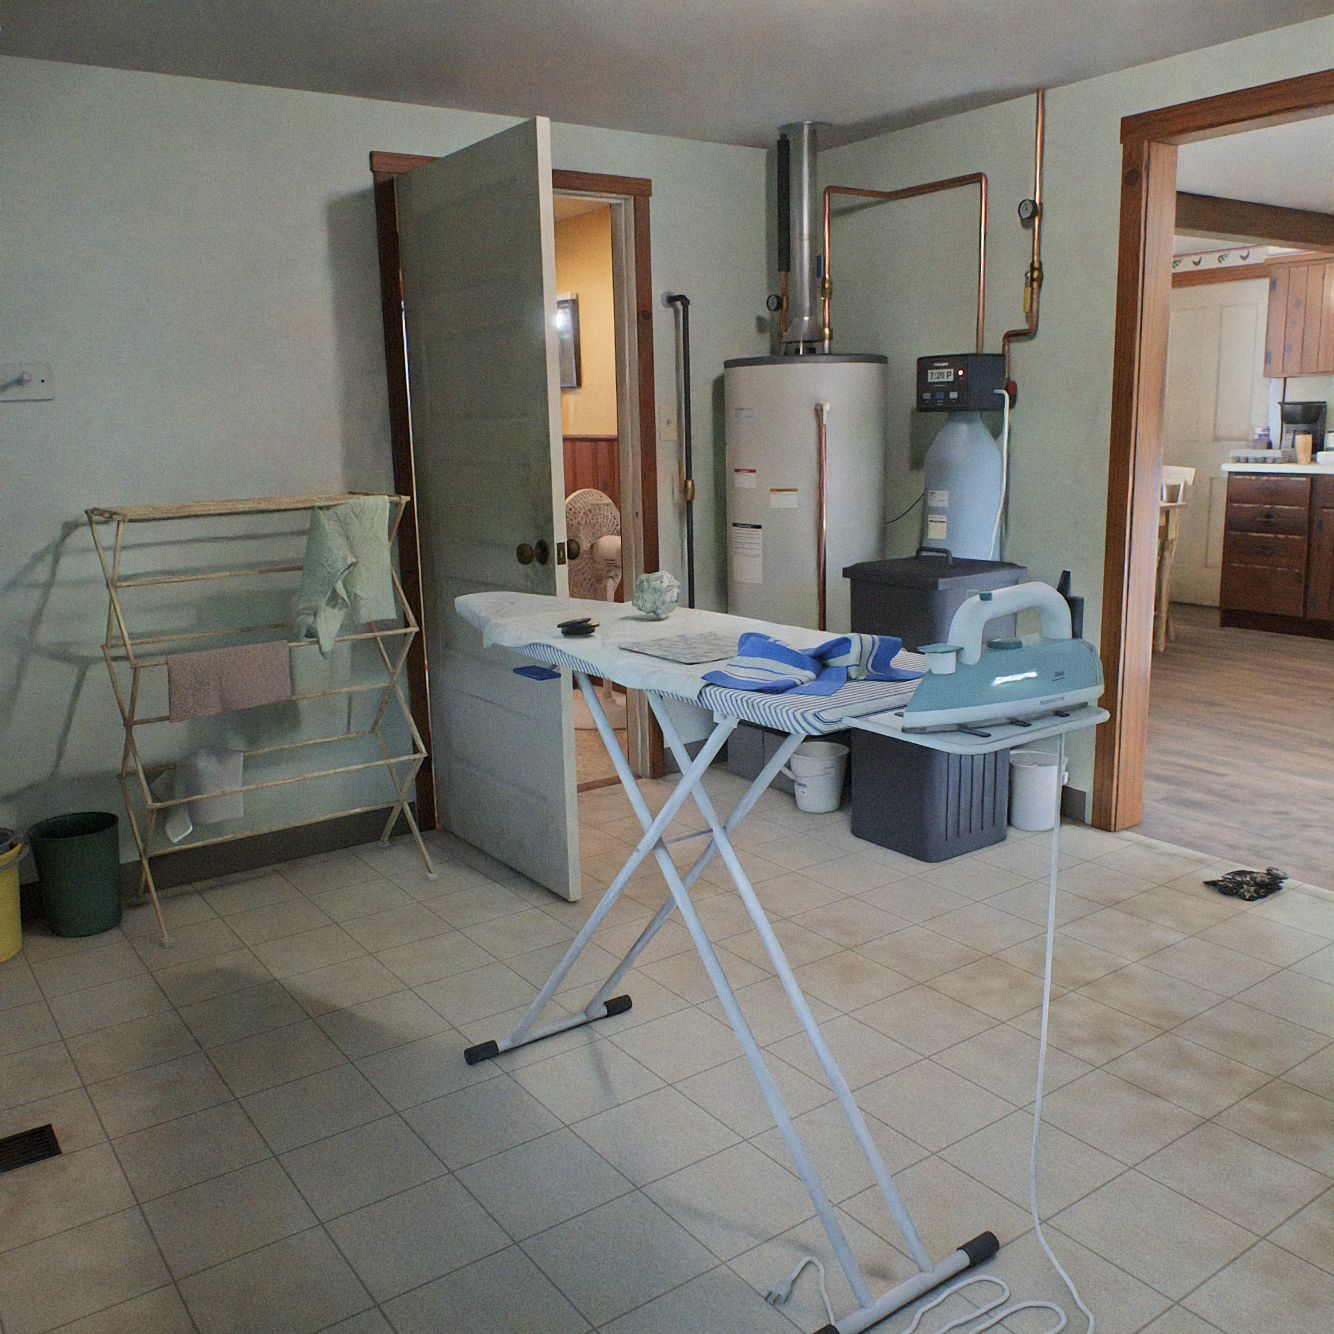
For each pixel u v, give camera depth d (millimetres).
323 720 3563
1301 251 6407
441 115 3482
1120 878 3262
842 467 3821
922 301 3939
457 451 3350
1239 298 7064
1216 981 2664
